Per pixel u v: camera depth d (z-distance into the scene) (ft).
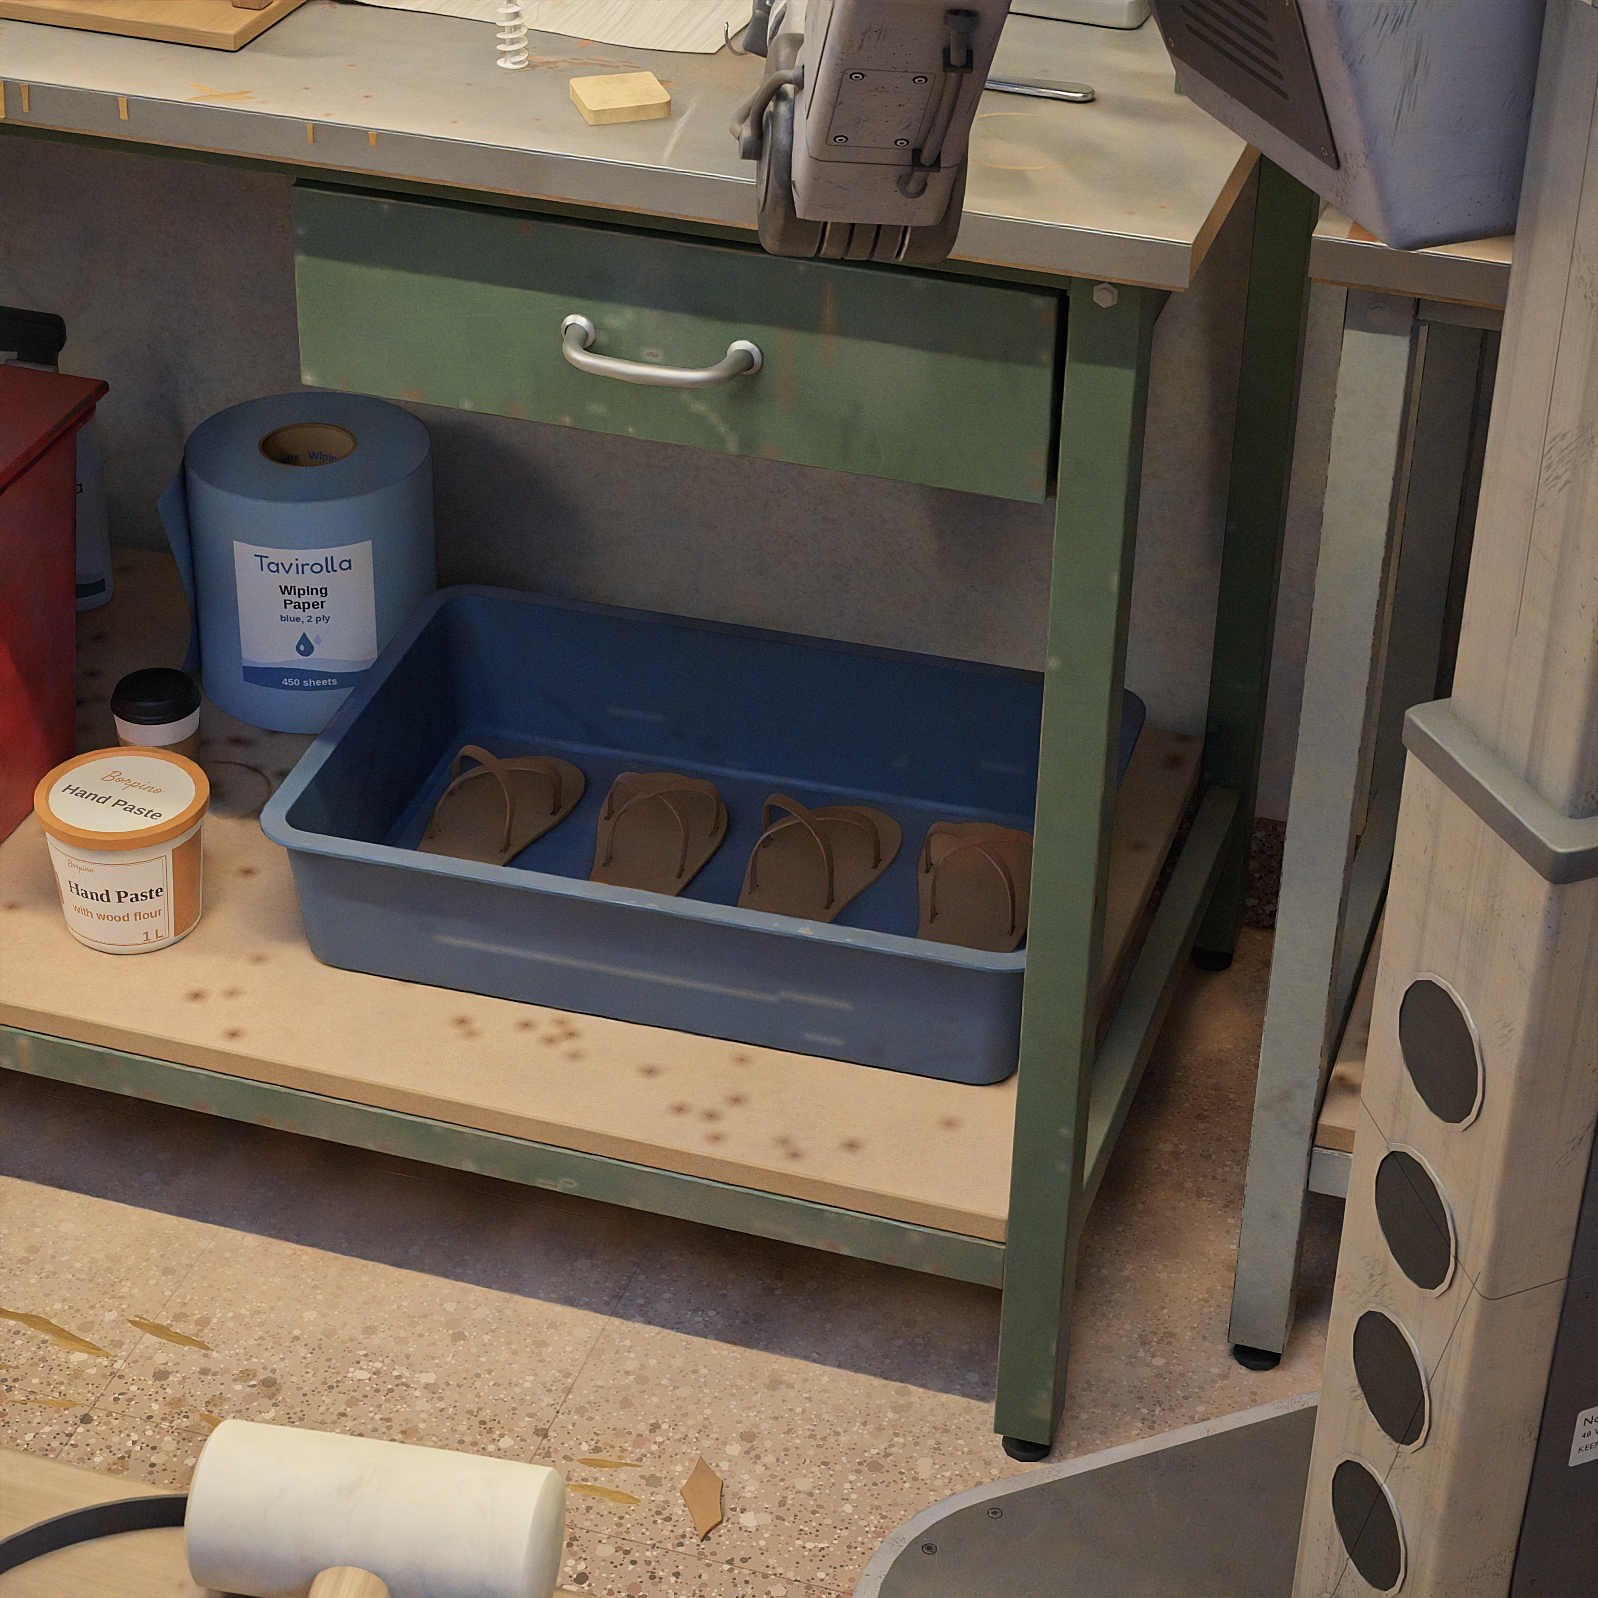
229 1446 3.345
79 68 6.509
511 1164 7.652
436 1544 3.278
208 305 9.450
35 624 8.303
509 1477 3.319
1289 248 8.088
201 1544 3.315
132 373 9.643
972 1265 7.394
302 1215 8.294
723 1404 7.768
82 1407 7.716
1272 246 8.098
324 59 6.567
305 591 8.654
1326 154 4.193
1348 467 6.657
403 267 6.550
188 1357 7.863
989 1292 8.107
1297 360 8.258
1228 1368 7.899
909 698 8.510
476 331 6.573
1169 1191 8.434
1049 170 6.170
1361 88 4.032
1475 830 4.411
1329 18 3.983
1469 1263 4.640
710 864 8.388
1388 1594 5.041
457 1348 7.908
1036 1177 7.192
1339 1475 5.123
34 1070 7.960
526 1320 7.993
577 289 6.459
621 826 8.492
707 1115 7.587
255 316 9.421
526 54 6.547
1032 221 5.985
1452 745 4.433
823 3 4.565
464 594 8.714
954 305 6.238
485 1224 8.280
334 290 6.623
